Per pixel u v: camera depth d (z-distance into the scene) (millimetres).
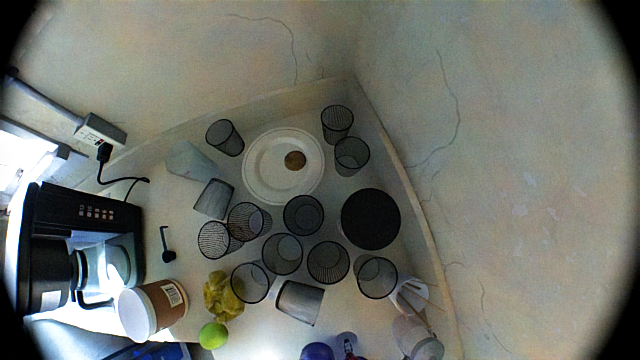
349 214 261
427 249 268
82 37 89
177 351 716
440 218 244
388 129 334
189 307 305
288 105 430
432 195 253
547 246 80
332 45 312
